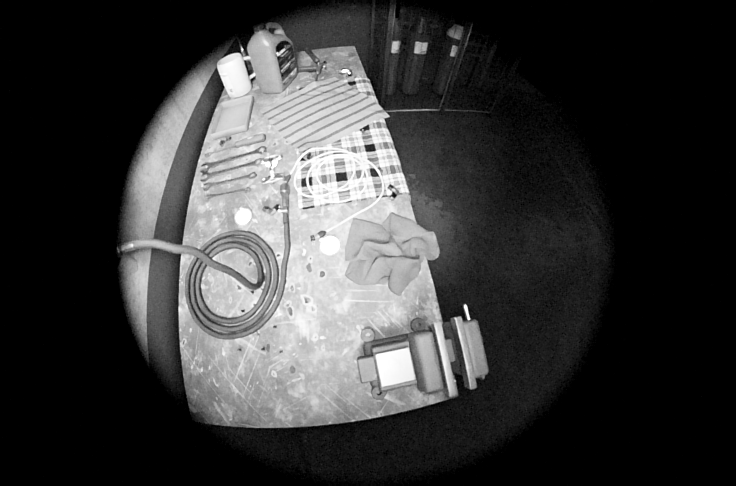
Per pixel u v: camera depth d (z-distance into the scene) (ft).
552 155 6.506
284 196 1.892
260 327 1.533
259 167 2.086
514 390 3.897
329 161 2.123
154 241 0.872
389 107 6.742
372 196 1.986
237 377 1.413
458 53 4.651
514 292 4.705
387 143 2.216
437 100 7.053
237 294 1.642
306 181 2.030
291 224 1.873
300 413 1.353
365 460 3.374
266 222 1.872
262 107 2.444
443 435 3.586
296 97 2.505
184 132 1.893
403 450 3.471
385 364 1.211
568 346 4.208
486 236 5.187
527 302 4.622
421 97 7.060
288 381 1.435
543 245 5.172
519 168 6.090
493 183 5.791
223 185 2.003
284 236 1.788
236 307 1.605
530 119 7.192
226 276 1.688
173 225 1.730
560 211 5.614
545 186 5.917
